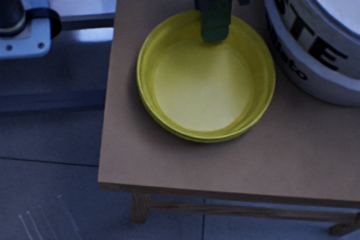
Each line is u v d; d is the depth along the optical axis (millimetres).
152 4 752
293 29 645
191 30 719
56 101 1324
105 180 686
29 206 1463
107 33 1606
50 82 1556
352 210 1527
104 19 974
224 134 669
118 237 1461
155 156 699
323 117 729
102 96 1336
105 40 1600
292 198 707
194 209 1299
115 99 714
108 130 703
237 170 702
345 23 547
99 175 687
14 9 484
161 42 706
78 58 1580
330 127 726
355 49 567
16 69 1558
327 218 1316
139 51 733
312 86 708
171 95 711
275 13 658
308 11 572
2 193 1466
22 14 505
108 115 708
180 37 723
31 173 1486
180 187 691
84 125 1531
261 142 714
